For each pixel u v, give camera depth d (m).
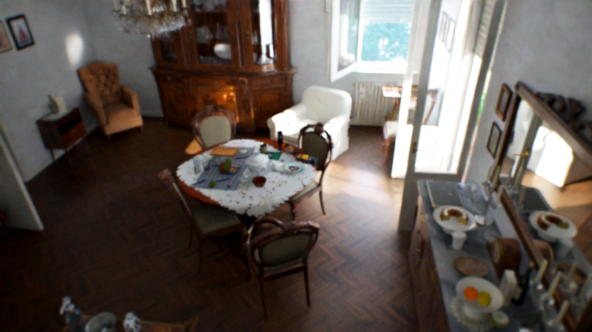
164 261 3.998
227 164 3.879
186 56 5.905
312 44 6.060
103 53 6.556
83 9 6.214
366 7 5.845
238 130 6.374
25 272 3.897
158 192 5.036
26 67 5.196
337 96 5.554
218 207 3.615
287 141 5.544
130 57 6.534
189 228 4.032
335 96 5.571
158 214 4.652
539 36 2.507
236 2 5.405
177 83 6.151
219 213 3.840
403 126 4.828
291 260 3.174
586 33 2.006
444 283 2.529
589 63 1.966
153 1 3.961
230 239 4.265
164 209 4.732
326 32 5.942
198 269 3.838
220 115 4.781
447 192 3.300
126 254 4.091
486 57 3.301
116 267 3.937
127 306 3.531
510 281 2.280
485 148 3.370
